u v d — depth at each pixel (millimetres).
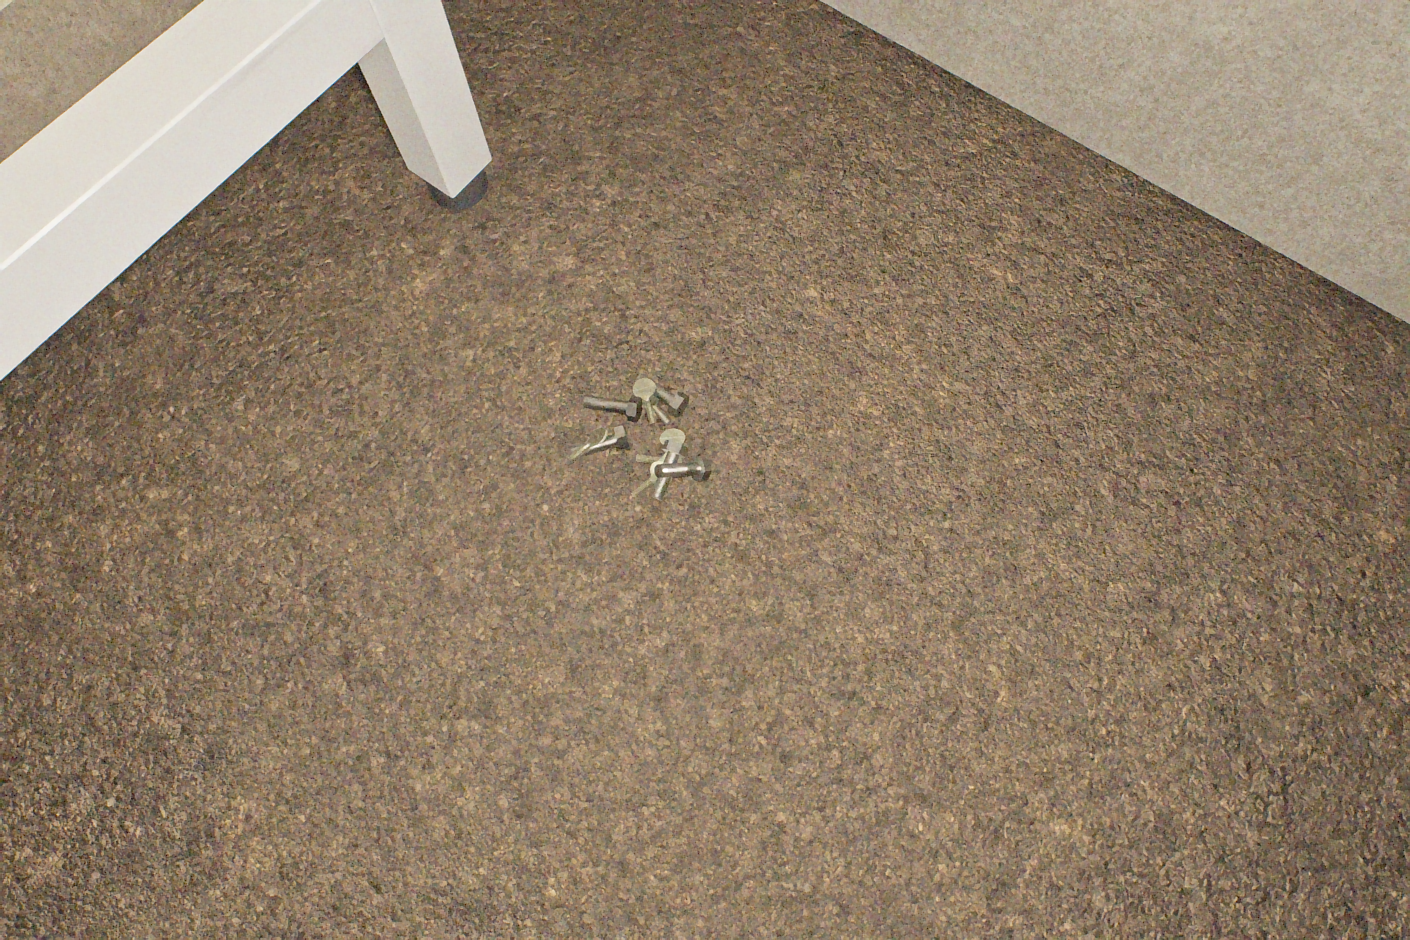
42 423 600
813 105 726
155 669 549
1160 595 598
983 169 713
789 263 673
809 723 558
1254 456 638
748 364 642
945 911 525
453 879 518
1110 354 660
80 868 510
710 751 549
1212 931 529
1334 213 638
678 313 654
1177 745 565
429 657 560
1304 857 546
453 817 529
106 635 555
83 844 514
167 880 510
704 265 669
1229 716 573
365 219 668
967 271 679
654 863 526
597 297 655
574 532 593
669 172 696
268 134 468
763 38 748
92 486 587
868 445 625
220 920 504
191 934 501
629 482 607
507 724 549
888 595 589
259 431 606
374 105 704
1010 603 591
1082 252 690
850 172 705
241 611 564
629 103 717
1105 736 565
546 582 580
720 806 539
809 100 728
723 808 538
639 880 522
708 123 715
